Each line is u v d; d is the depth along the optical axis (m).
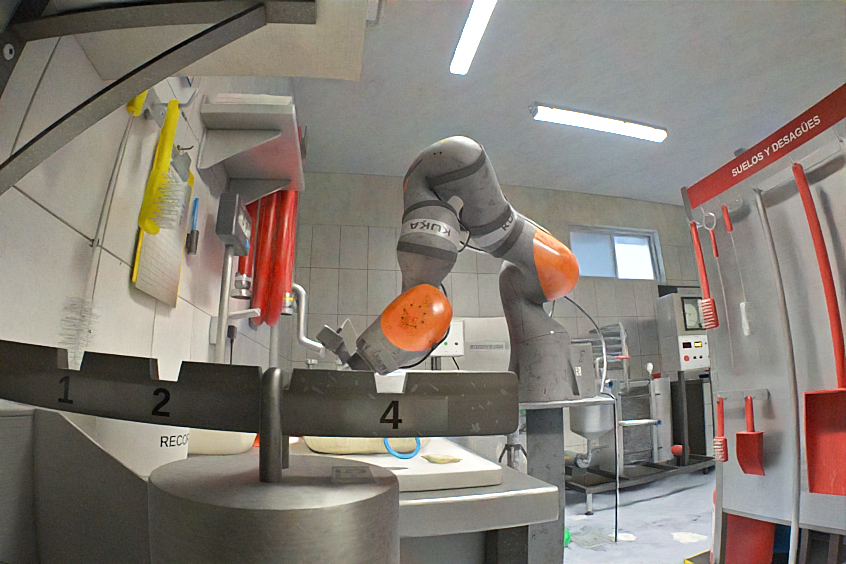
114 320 0.626
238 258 1.529
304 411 0.147
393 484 0.135
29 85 0.365
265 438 0.132
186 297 0.986
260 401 0.137
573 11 2.000
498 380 0.161
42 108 0.399
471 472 0.444
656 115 2.843
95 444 0.321
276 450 0.133
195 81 0.928
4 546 0.234
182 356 0.955
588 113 2.865
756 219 1.269
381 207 3.820
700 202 1.562
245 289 1.368
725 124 2.833
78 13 0.316
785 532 1.230
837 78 2.024
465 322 3.601
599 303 3.893
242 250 1.175
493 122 3.082
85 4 0.313
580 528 2.354
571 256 1.104
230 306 1.428
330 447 0.545
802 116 1.029
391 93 2.765
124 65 0.409
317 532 0.103
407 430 0.151
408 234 0.908
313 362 2.478
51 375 0.134
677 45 2.127
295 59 0.434
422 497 0.404
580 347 1.070
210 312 1.191
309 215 3.699
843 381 0.828
